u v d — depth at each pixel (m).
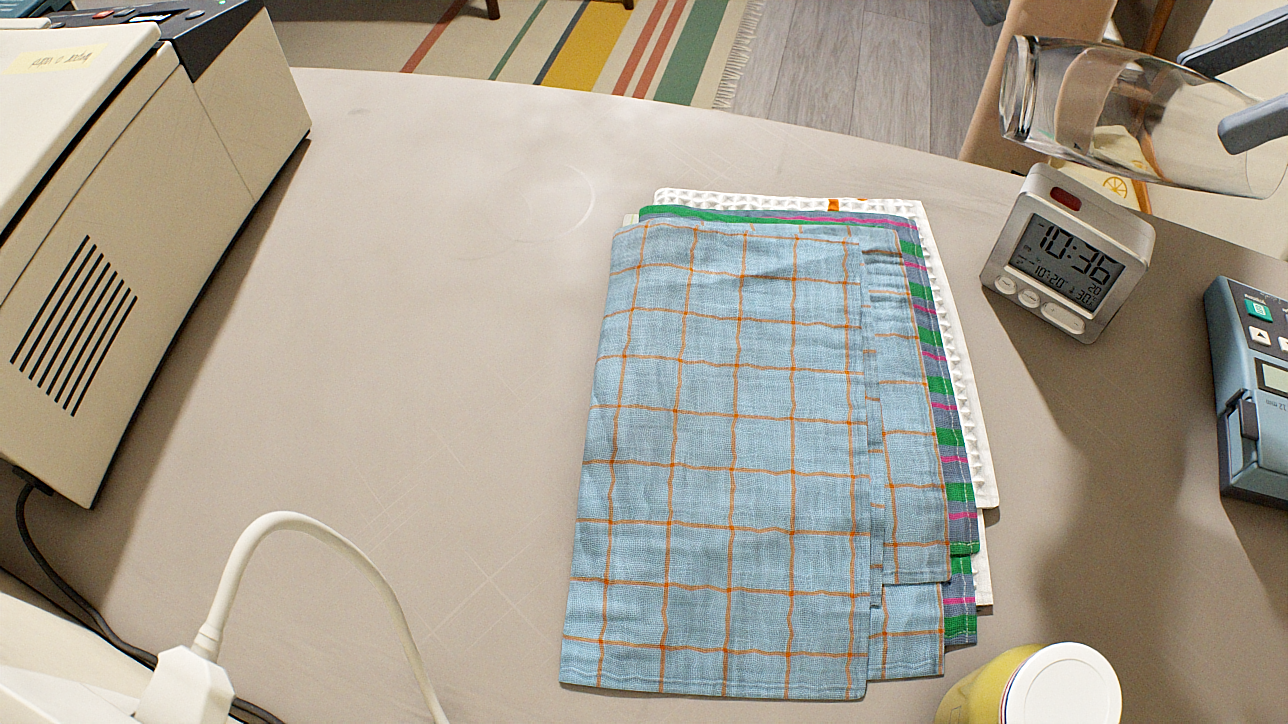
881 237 0.463
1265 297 0.421
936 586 0.361
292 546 0.388
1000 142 1.077
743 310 0.434
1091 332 0.431
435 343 0.456
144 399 0.434
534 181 0.525
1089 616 0.353
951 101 1.720
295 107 0.530
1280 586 0.346
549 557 0.385
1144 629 0.344
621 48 1.831
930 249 0.476
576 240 0.495
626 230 0.469
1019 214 0.407
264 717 0.330
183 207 0.436
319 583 0.377
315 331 0.464
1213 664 0.327
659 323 0.426
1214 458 0.395
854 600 0.355
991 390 0.429
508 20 1.922
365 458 0.416
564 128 0.553
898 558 0.364
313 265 0.493
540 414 0.429
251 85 0.471
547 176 0.527
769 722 0.337
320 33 1.962
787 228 0.467
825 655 0.348
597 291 0.473
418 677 0.331
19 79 0.347
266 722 0.334
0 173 0.297
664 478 0.381
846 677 0.344
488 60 1.827
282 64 0.498
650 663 0.350
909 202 0.498
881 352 0.419
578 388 0.437
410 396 0.437
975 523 0.379
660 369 0.412
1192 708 0.316
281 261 0.496
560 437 0.421
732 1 1.940
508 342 0.455
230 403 0.437
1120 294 0.395
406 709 0.342
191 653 0.190
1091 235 0.381
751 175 0.522
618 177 0.524
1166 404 0.418
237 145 0.475
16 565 0.372
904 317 0.433
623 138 0.545
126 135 0.366
